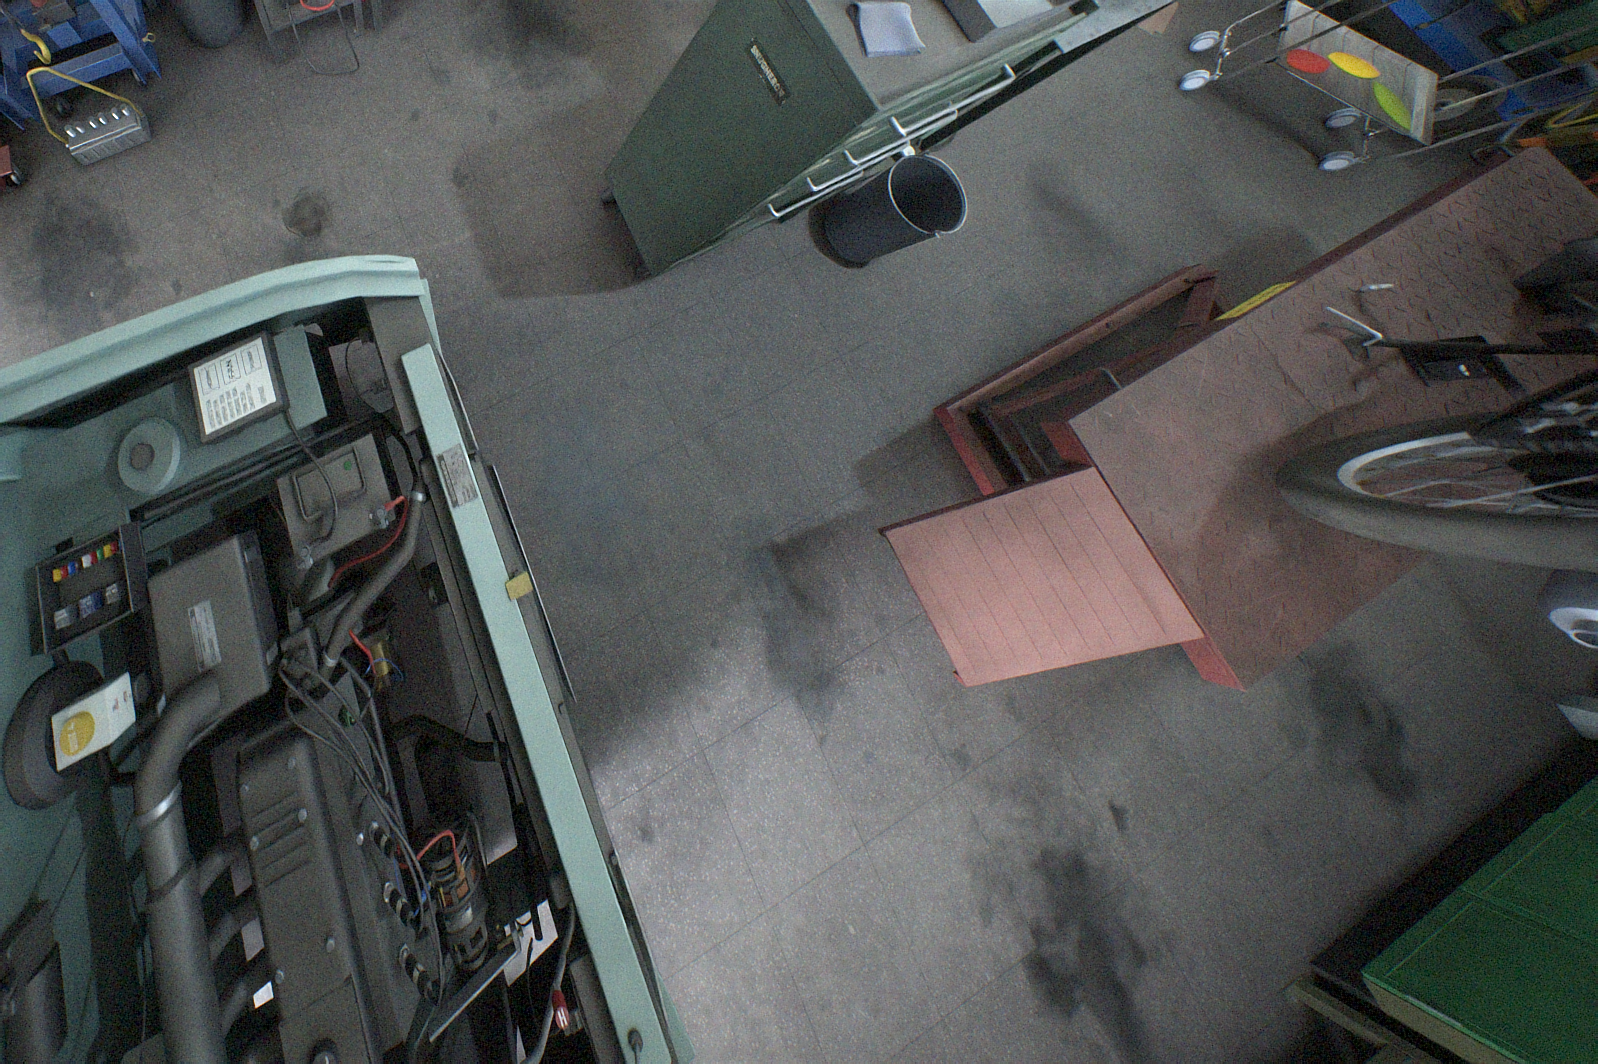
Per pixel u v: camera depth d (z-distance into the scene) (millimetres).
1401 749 1357
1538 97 1694
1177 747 1356
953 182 1515
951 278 1714
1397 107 1680
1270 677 1401
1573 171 1837
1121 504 1048
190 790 1057
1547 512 1521
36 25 1745
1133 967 1234
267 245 1734
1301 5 1779
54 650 738
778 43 930
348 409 1586
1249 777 1339
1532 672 1408
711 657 1408
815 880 1276
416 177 1808
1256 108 1903
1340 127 1865
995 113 1892
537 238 1746
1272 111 1900
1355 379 1119
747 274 1714
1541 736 1367
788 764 1342
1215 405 1102
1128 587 1032
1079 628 1054
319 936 650
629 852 1290
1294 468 997
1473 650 1421
